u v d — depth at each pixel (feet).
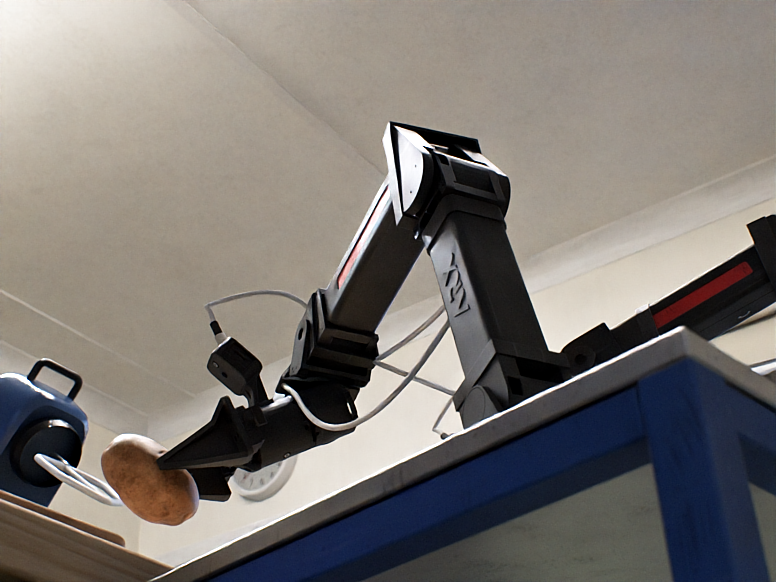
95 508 12.957
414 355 12.132
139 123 9.698
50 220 10.712
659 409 1.756
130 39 8.928
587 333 4.122
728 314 3.996
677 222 10.895
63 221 10.732
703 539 1.623
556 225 11.079
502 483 1.934
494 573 2.470
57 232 10.863
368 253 3.657
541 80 9.469
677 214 10.883
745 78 9.544
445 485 2.027
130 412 13.700
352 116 9.730
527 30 9.014
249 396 3.885
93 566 2.534
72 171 10.162
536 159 10.276
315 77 9.340
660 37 9.130
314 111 9.663
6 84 9.268
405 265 3.702
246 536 2.372
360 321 3.835
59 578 2.447
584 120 9.884
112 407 13.542
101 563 2.556
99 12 8.695
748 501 1.685
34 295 11.691
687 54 9.293
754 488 2.164
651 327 4.019
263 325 12.312
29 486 5.024
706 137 10.125
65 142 9.853
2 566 2.341
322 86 9.426
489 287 2.954
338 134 9.906
